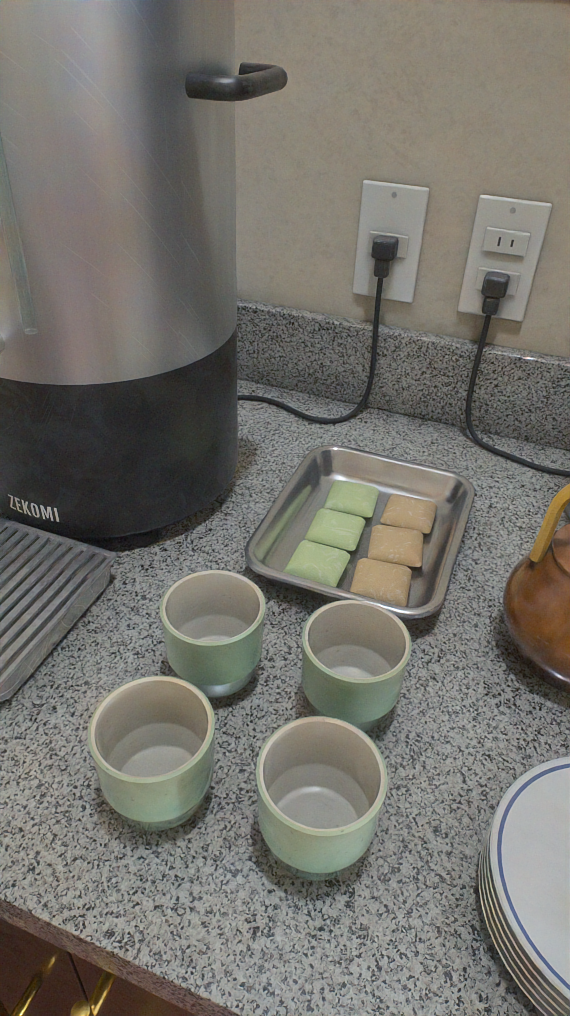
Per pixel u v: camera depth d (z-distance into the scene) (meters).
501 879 0.369
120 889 0.399
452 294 0.760
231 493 0.703
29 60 0.395
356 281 0.785
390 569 0.601
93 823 0.429
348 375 0.837
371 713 0.455
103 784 0.396
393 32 0.645
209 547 0.636
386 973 0.370
